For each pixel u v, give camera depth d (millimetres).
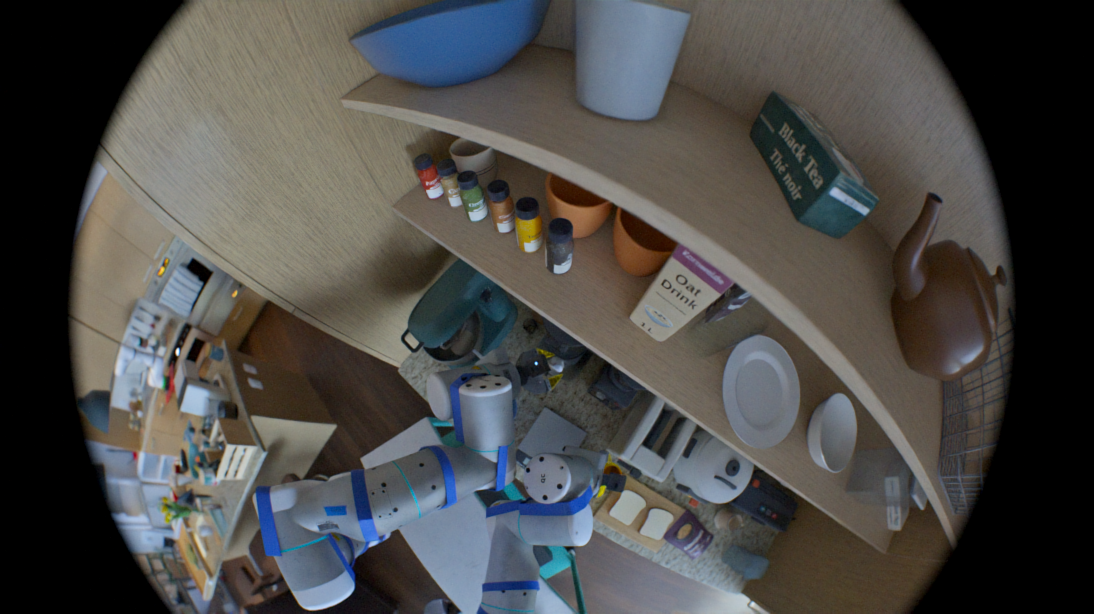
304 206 366
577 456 539
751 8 112
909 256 87
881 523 195
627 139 192
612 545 1398
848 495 264
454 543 766
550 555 1165
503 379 490
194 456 639
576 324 431
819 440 275
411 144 478
